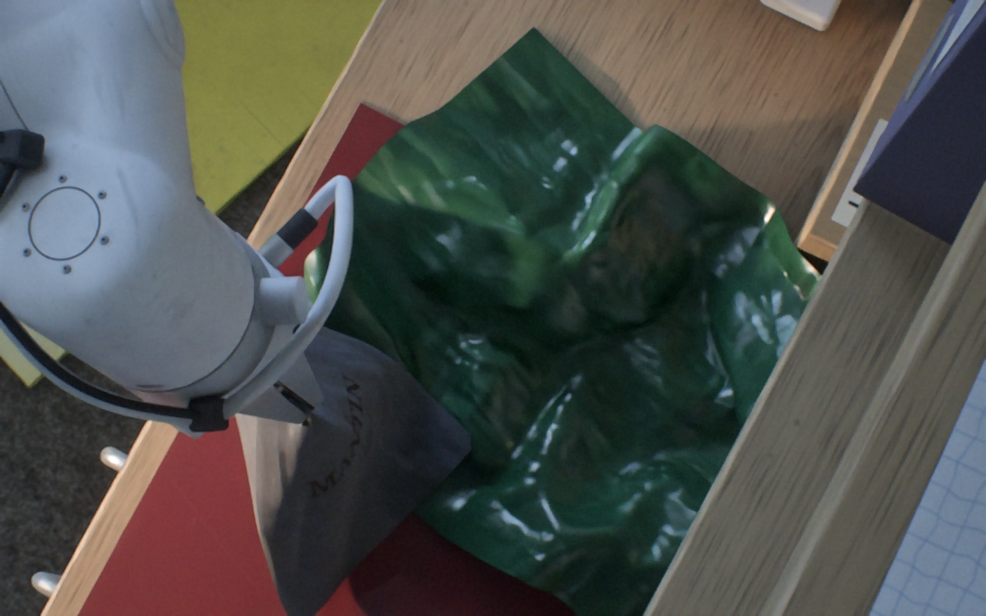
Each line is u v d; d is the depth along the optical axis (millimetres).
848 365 878
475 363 1329
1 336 2076
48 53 934
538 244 1312
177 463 1333
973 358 456
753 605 867
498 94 1356
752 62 1362
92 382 2083
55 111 935
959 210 833
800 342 879
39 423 2079
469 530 1312
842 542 452
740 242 1333
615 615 1299
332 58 2106
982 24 649
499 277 1321
